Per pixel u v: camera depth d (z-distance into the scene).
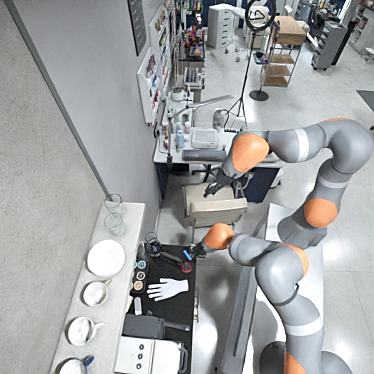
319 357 0.641
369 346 1.713
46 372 0.609
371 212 2.488
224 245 1.055
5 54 0.431
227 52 5.112
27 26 0.480
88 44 0.765
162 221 2.504
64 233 0.698
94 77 0.833
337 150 0.776
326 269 2.121
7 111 0.451
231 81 4.347
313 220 1.035
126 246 0.862
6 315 0.468
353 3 3.794
